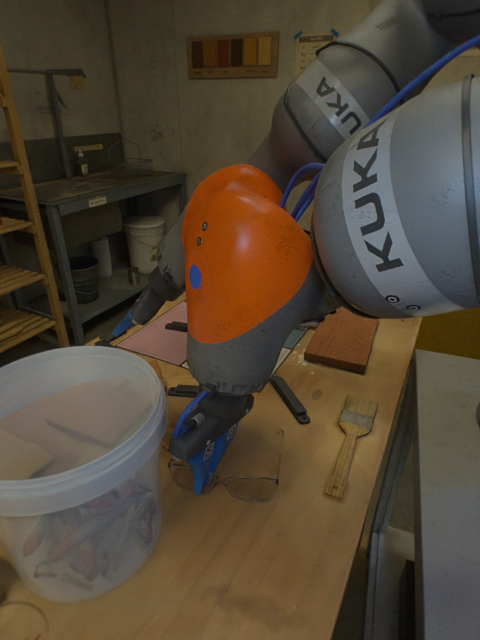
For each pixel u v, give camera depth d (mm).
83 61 2663
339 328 894
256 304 373
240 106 2582
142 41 2704
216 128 2718
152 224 2934
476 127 192
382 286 248
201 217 382
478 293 222
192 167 2926
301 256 378
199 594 429
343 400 709
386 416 673
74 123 2708
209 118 2711
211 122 2717
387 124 232
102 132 2928
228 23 2409
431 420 770
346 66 450
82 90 2705
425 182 204
